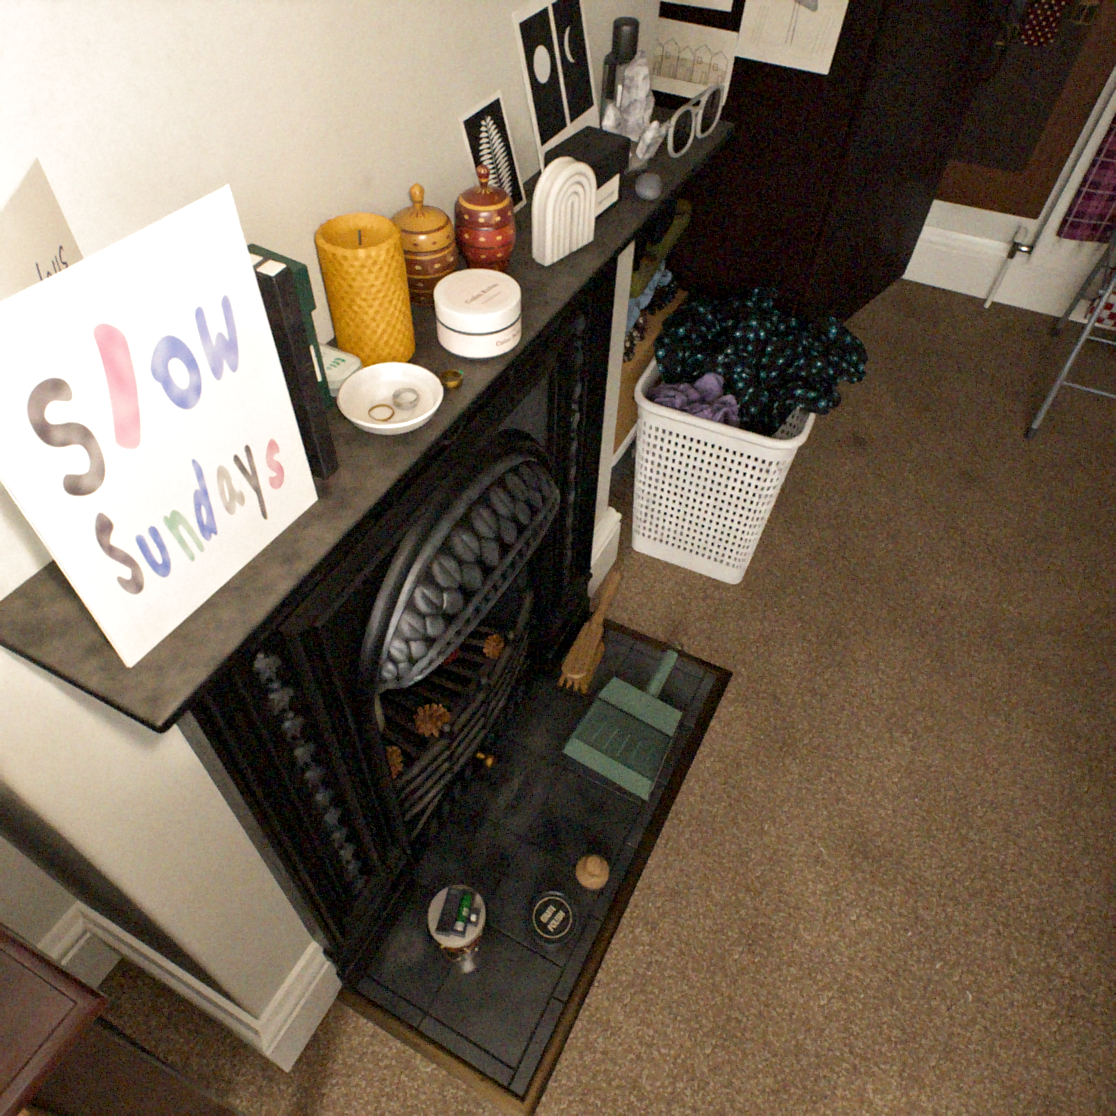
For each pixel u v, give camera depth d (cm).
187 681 47.0
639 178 86.0
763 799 148.1
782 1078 120.5
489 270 68.5
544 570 136.7
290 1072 119.8
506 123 80.2
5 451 35.9
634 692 153.9
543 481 109.1
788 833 144.2
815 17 137.3
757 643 170.5
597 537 167.6
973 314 252.2
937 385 228.9
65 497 39.3
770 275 170.5
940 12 145.5
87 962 122.3
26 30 40.9
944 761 153.9
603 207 83.1
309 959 114.3
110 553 42.9
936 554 187.8
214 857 84.0
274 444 50.6
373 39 61.5
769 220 163.1
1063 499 200.2
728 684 163.8
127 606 45.4
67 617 49.7
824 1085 120.1
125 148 47.4
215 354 43.8
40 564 52.5
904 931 134.1
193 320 41.7
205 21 49.0
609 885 137.1
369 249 58.9
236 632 49.2
